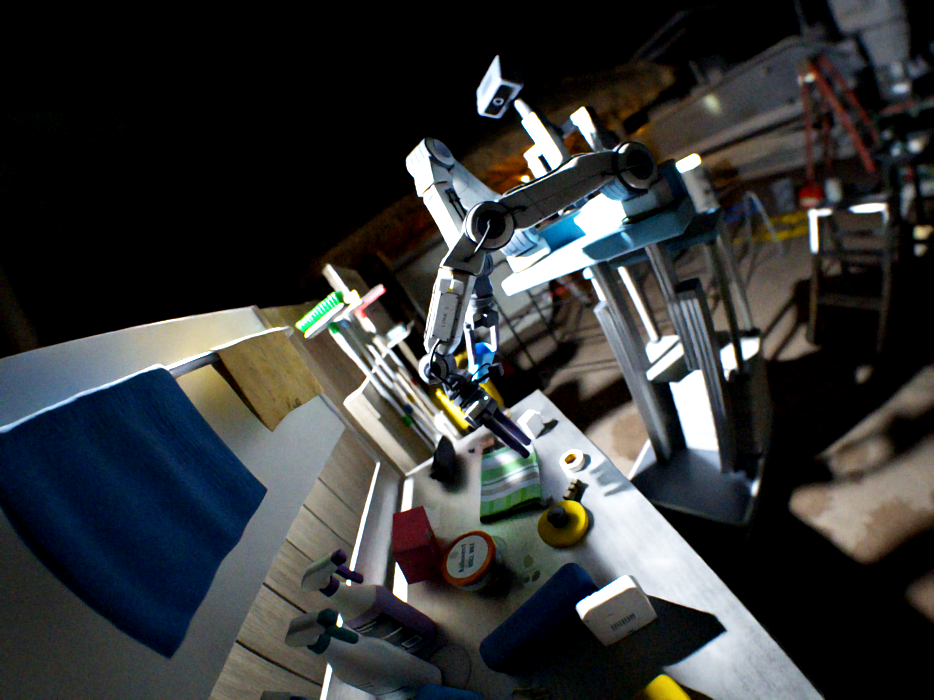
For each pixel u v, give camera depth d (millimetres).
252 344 587
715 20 3292
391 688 328
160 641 163
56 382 245
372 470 1306
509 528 620
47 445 158
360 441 1019
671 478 1108
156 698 164
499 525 644
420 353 4486
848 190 1693
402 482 1084
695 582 312
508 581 504
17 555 125
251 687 351
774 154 3305
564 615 363
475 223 492
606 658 301
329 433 883
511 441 565
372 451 1049
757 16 5456
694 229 740
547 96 3869
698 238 680
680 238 751
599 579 409
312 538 757
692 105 3836
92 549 158
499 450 847
